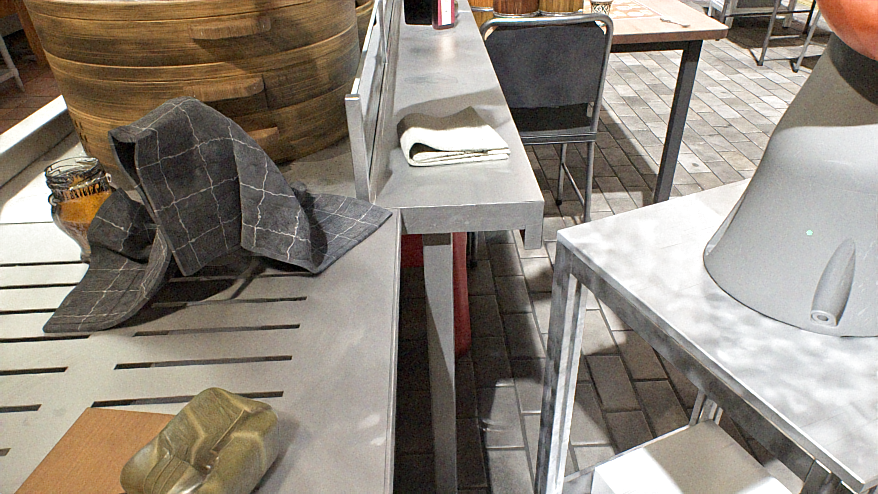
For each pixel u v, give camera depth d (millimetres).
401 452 1463
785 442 585
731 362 639
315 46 822
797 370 627
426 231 758
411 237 1490
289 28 781
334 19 844
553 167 2770
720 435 1170
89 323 559
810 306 668
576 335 951
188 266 537
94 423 458
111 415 464
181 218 531
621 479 1094
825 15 570
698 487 1077
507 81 1747
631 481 1090
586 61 1723
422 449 1466
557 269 900
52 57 800
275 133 811
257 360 818
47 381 504
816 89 663
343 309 571
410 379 1665
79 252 671
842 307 664
